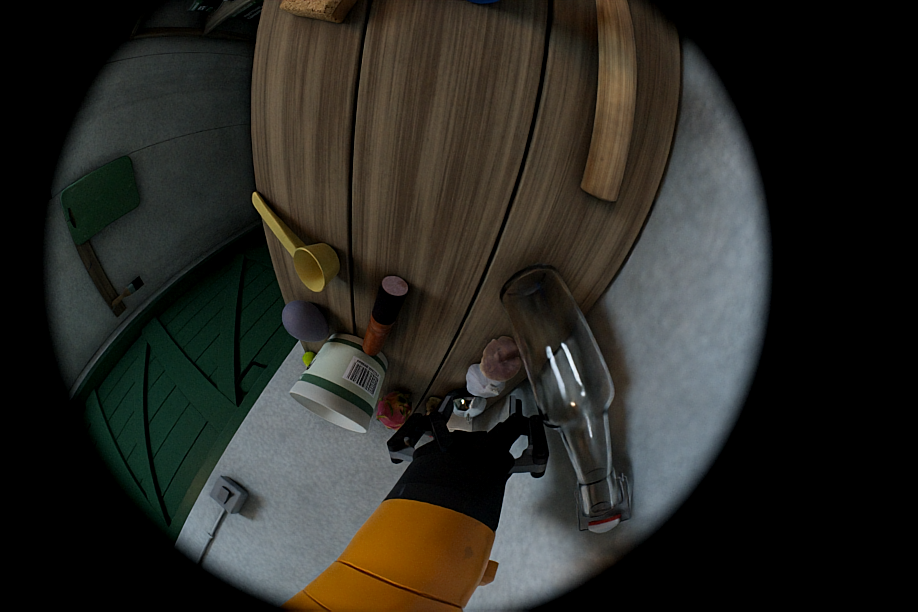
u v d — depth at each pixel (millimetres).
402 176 172
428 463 97
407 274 228
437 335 271
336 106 148
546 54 86
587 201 134
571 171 127
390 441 148
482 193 162
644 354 97
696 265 59
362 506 285
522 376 280
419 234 198
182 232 759
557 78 91
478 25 85
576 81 86
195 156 695
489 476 81
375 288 253
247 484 245
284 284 307
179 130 529
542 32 72
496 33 85
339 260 244
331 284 271
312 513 241
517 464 98
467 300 226
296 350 628
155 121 371
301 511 237
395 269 229
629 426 78
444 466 91
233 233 1155
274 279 994
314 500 272
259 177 208
